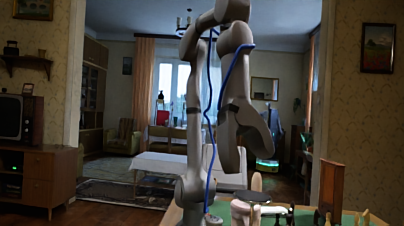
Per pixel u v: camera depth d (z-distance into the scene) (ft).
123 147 20.881
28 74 10.324
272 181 17.516
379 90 9.109
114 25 21.888
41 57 9.916
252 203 1.643
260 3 15.256
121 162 19.118
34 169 8.567
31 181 8.578
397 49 9.051
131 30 22.909
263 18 17.487
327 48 9.230
